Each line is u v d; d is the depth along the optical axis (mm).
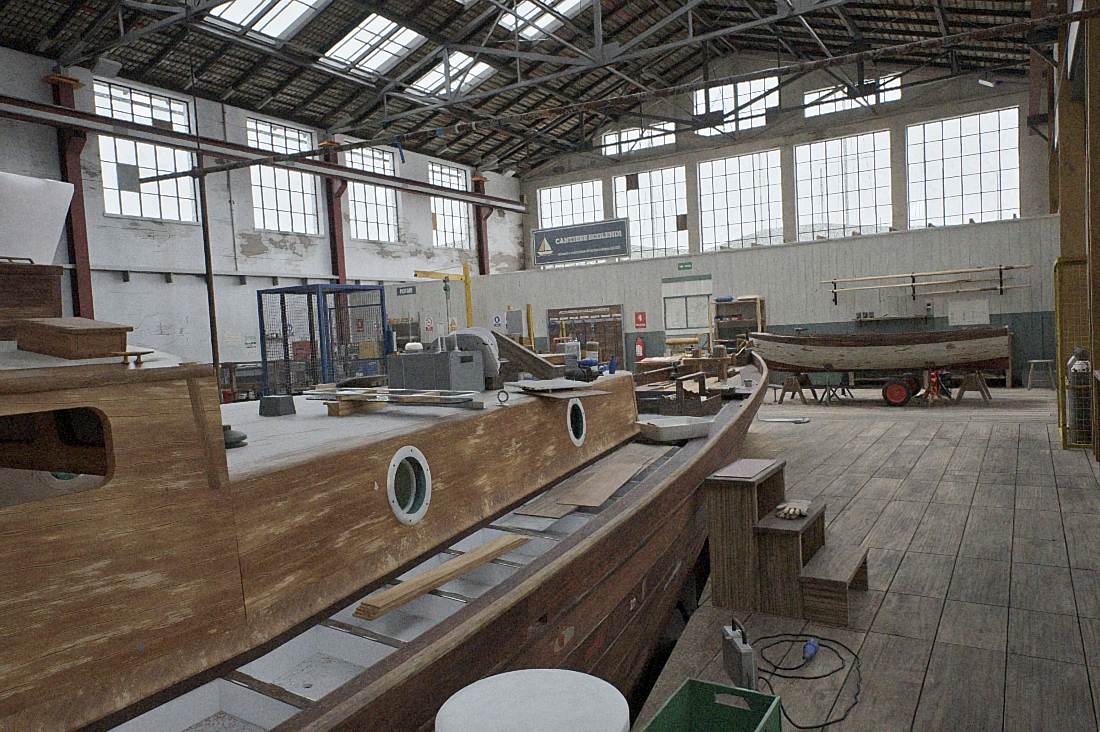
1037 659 3024
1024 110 20104
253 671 2026
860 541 4654
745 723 2419
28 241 10094
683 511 3565
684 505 3580
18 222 9940
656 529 3121
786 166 23226
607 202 26368
